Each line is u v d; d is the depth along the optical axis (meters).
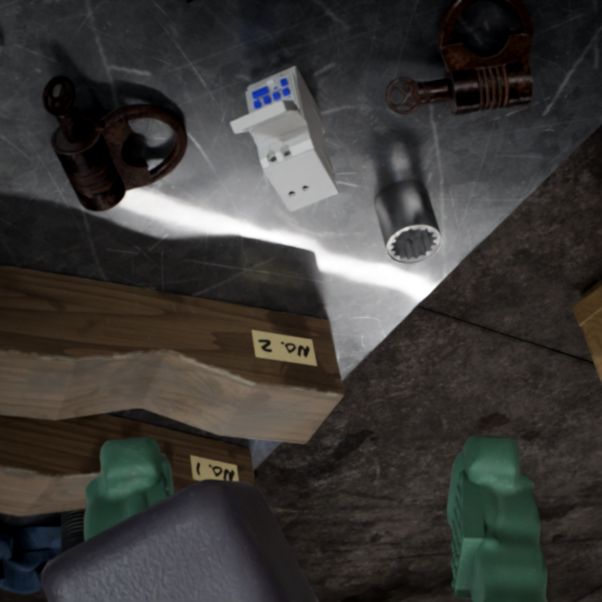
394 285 0.821
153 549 0.093
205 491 0.093
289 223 0.721
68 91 0.564
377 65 0.600
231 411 0.792
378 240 0.762
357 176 0.690
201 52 0.561
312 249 0.754
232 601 0.093
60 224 0.666
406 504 3.314
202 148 0.633
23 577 1.149
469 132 0.673
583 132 0.695
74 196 0.645
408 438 2.867
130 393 0.762
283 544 0.110
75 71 0.552
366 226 0.743
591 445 3.195
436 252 0.791
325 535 3.411
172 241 0.710
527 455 3.159
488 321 2.381
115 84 0.568
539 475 3.331
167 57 0.559
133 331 0.721
